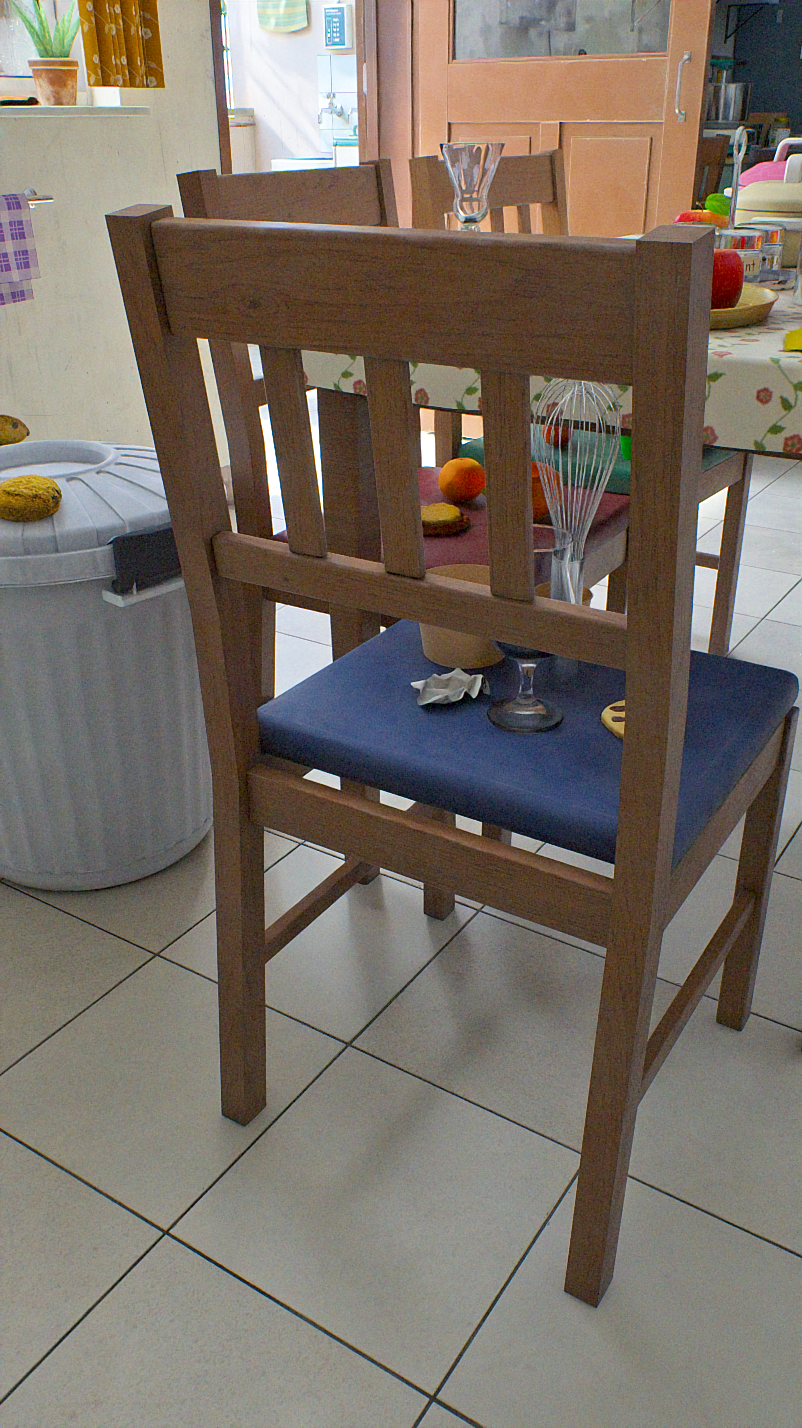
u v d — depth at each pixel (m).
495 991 1.418
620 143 3.175
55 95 2.406
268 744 1.085
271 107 5.547
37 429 2.595
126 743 1.493
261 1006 1.199
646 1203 1.141
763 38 5.313
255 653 1.648
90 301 2.632
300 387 0.834
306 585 0.925
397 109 3.548
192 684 1.546
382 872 1.643
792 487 3.320
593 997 1.408
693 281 0.637
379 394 0.798
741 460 2.101
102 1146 1.208
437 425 1.993
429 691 1.113
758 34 5.318
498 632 0.845
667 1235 1.108
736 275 1.200
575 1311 1.038
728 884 1.612
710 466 1.964
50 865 1.552
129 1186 1.163
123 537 1.324
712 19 2.943
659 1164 1.183
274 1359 1.000
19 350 2.504
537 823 0.952
